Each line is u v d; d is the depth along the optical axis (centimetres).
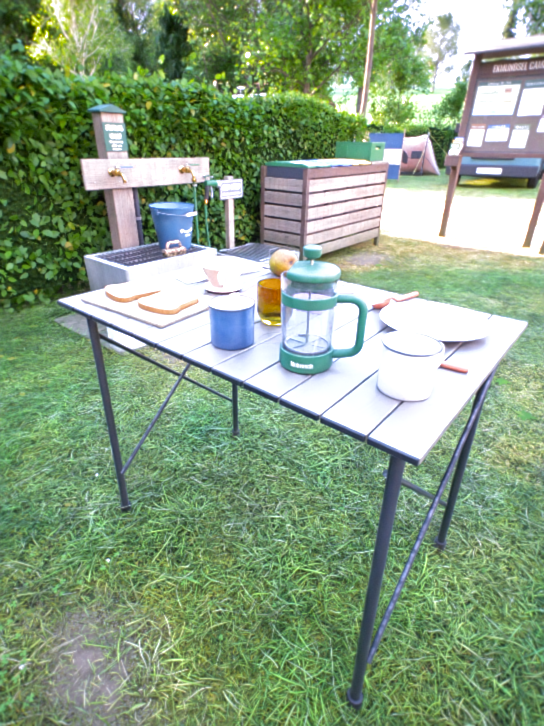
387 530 67.6
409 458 54.6
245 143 382.0
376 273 384.7
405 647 101.3
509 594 114.4
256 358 77.9
